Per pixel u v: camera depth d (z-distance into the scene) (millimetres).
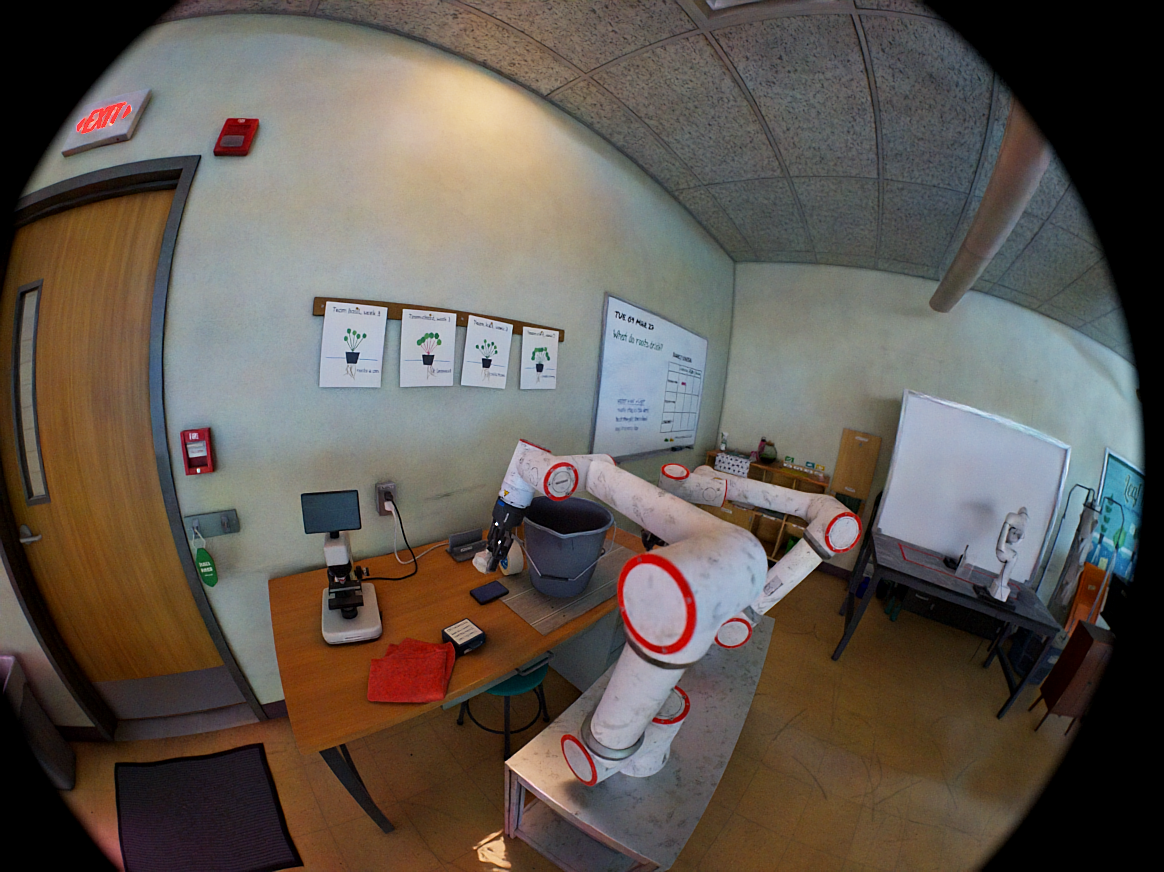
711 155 1368
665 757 577
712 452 3110
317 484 1020
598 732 451
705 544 363
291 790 664
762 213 1848
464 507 1479
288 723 956
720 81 765
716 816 770
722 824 727
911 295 1702
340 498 739
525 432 1615
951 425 1305
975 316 1231
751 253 2614
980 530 1121
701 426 3053
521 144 1142
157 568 672
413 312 1096
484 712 1309
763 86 697
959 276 859
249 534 868
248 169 534
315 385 943
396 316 1060
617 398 2017
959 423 1251
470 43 692
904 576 1219
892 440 2086
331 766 495
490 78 904
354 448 1090
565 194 1387
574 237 1502
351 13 359
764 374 2957
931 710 838
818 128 800
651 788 517
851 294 2153
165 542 698
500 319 1351
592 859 587
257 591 904
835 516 691
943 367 1606
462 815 797
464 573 1173
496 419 1484
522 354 1472
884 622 1763
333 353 947
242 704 927
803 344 2613
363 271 941
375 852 557
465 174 1046
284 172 624
